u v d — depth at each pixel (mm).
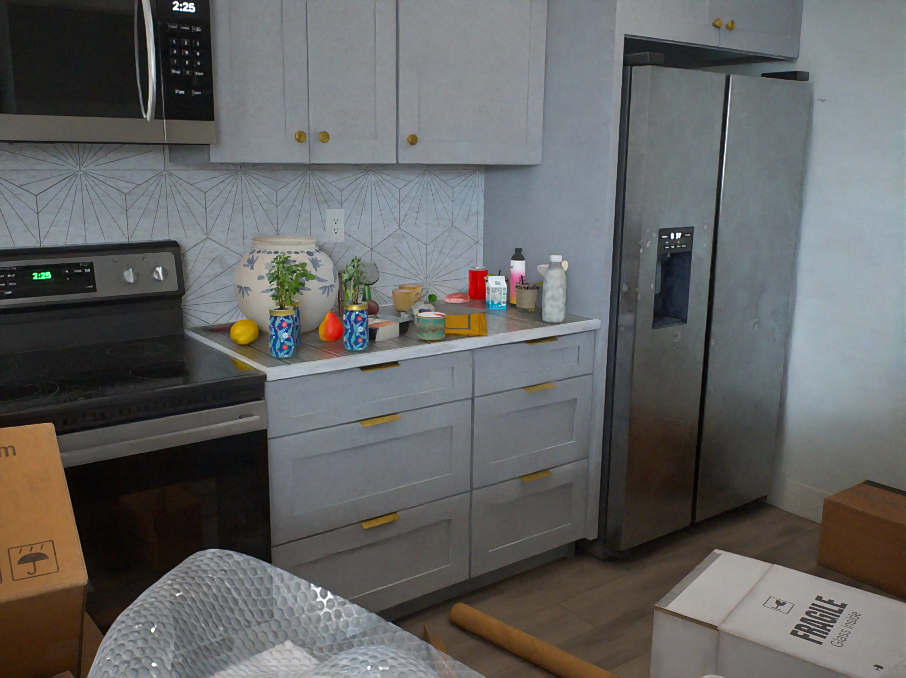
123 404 1950
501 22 2805
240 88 2317
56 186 2379
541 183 3034
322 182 2871
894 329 3154
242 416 2105
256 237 2584
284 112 2405
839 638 1754
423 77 2662
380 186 3010
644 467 2993
